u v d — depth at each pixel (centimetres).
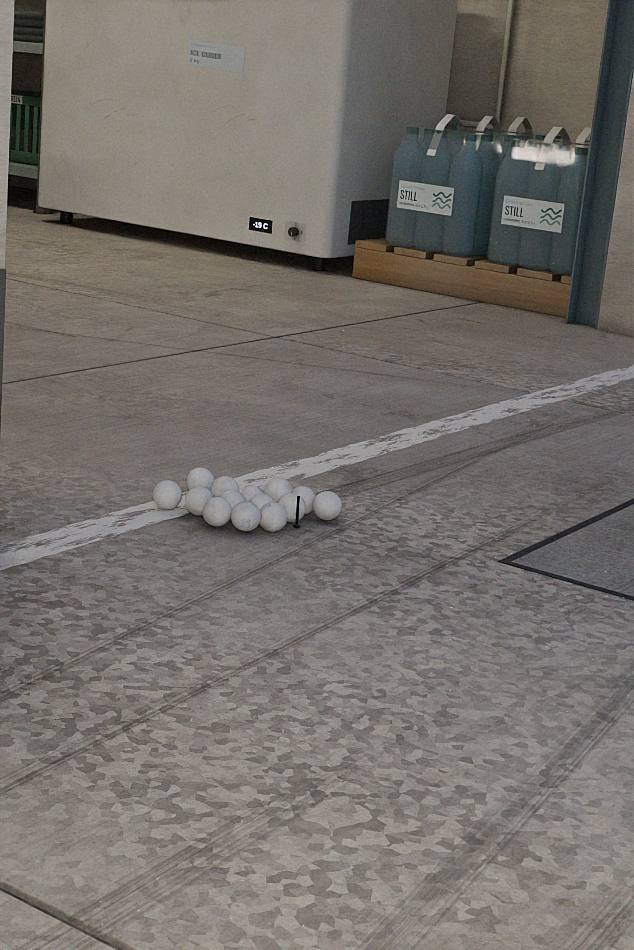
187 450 232.2
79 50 458.5
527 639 168.5
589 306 381.6
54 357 287.9
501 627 171.4
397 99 433.2
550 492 227.8
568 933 111.9
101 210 464.4
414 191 408.7
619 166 365.8
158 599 170.2
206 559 184.6
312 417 260.1
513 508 217.8
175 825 122.0
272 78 421.4
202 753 134.6
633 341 364.0
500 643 166.6
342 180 419.5
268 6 418.1
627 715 151.0
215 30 429.4
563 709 151.0
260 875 115.8
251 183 431.4
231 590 175.1
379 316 365.7
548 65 446.1
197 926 108.4
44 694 143.5
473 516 212.2
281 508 196.5
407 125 440.6
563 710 150.8
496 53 454.6
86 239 450.2
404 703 148.9
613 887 118.8
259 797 127.8
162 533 192.7
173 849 118.4
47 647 154.3
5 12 171.0
